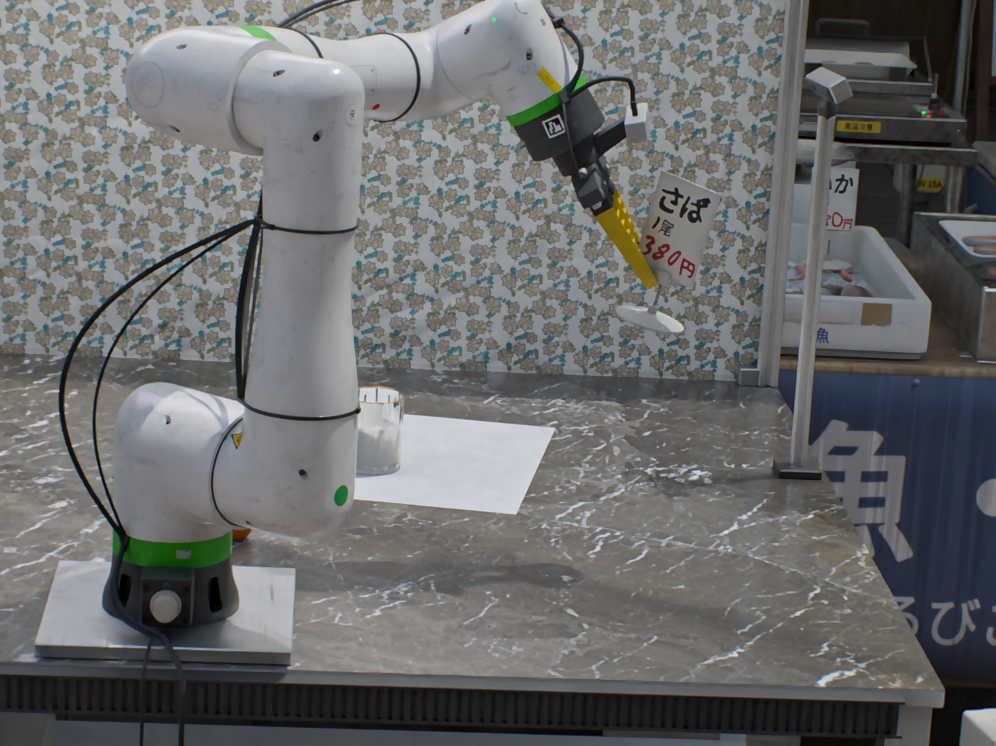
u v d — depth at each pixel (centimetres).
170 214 432.4
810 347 392.3
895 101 668.5
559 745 448.0
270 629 321.3
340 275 303.7
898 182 734.9
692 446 407.7
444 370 440.7
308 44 322.3
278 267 302.7
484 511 373.1
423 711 313.5
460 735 449.7
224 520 314.6
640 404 427.9
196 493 312.8
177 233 433.2
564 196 435.1
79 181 430.3
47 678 309.7
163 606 313.8
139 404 319.2
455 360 440.7
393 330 439.0
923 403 469.4
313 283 302.3
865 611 343.3
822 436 469.3
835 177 515.9
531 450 401.2
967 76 693.4
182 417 315.4
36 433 396.1
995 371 468.9
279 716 312.4
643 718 314.9
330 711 312.6
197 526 319.0
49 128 428.0
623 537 365.8
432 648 323.1
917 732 321.4
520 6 334.5
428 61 339.0
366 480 383.3
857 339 469.6
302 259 301.5
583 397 429.9
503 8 334.5
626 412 423.2
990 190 678.6
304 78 297.7
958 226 526.4
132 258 433.8
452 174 433.2
